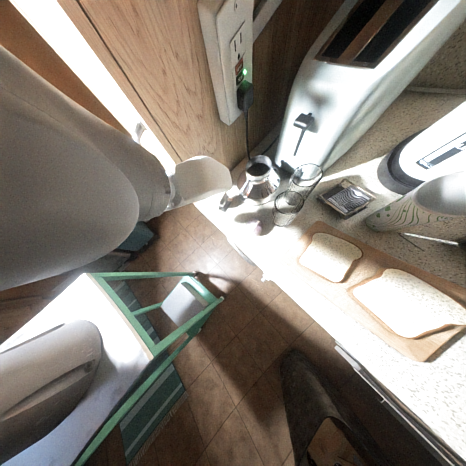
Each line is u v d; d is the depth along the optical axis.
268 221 0.419
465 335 0.296
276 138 0.477
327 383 0.901
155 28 0.221
